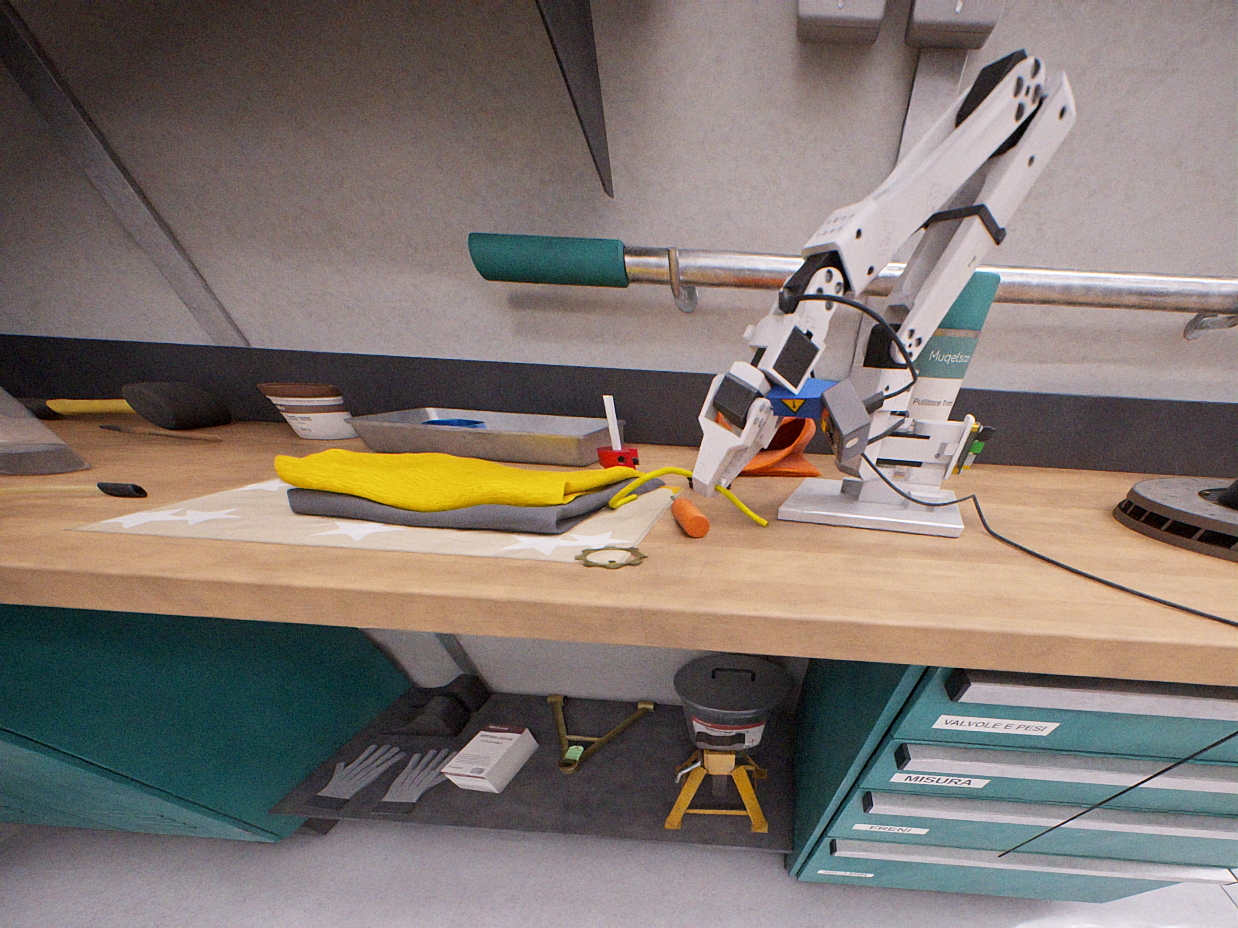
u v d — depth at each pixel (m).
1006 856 0.677
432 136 0.458
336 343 0.614
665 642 0.290
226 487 0.413
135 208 0.510
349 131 0.459
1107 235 0.483
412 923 0.915
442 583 0.276
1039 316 0.541
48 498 0.368
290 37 0.415
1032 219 0.477
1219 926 0.983
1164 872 0.667
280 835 0.957
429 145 0.463
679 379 0.604
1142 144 0.432
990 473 0.616
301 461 0.337
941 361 0.474
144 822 0.873
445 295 0.563
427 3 0.396
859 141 0.442
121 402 0.602
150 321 0.607
